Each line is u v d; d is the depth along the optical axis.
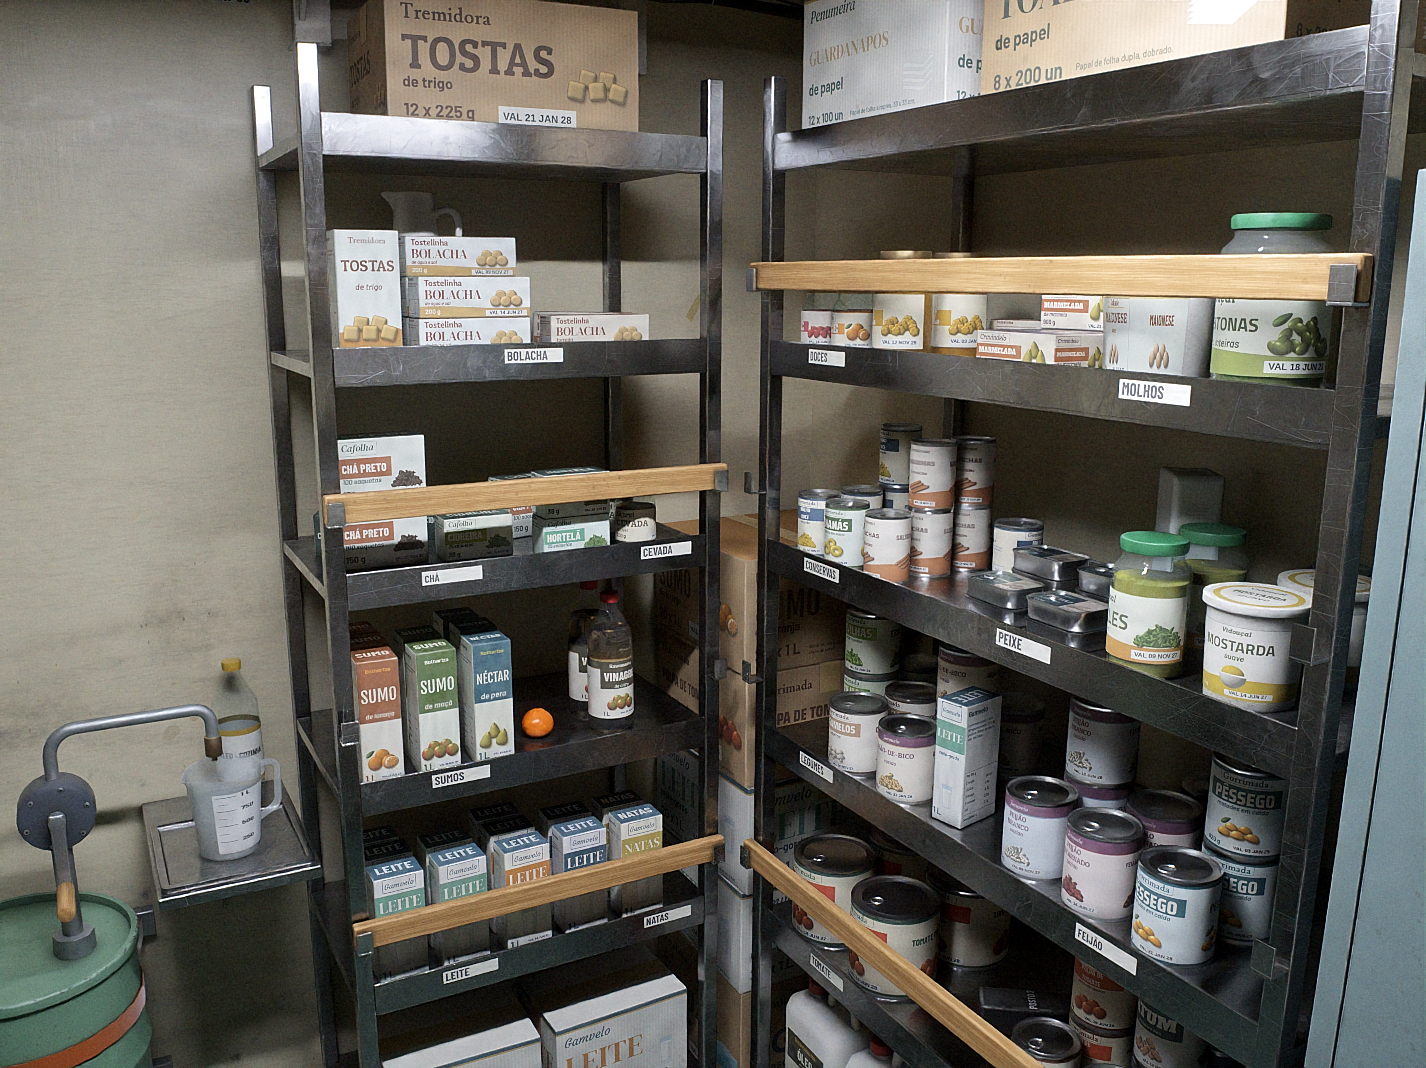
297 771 2.276
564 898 2.081
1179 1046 1.575
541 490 1.918
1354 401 1.103
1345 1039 1.170
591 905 2.183
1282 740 1.211
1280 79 1.139
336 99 2.094
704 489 2.068
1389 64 1.039
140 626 2.095
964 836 1.769
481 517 2.017
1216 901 1.409
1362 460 1.115
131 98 1.935
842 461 2.631
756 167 2.533
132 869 2.163
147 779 2.148
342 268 1.754
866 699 2.028
